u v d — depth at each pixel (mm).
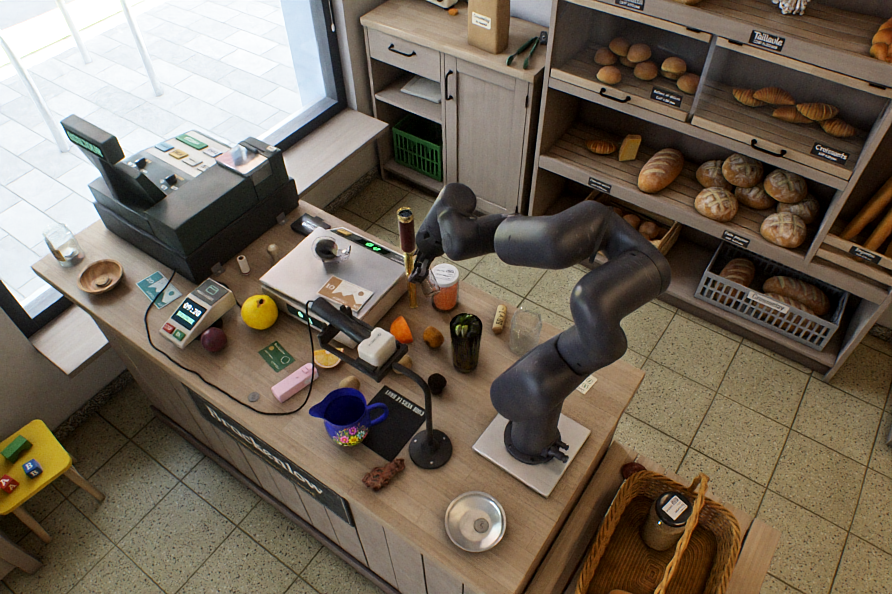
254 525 2230
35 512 2261
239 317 1648
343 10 2707
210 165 1797
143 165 1783
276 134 2862
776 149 2078
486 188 3024
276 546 2183
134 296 1699
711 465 2357
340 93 3019
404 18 2738
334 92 3002
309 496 1861
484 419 1446
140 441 2446
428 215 1258
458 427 1433
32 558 2083
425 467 1365
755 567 1537
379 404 1357
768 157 2112
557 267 968
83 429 2480
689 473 2338
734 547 1474
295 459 1396
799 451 2387
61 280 1740
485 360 1551
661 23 2030
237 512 2261
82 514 2257
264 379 1523
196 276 1697
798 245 2319
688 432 2446
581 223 957
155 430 2476
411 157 3300
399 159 3354
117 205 1704
